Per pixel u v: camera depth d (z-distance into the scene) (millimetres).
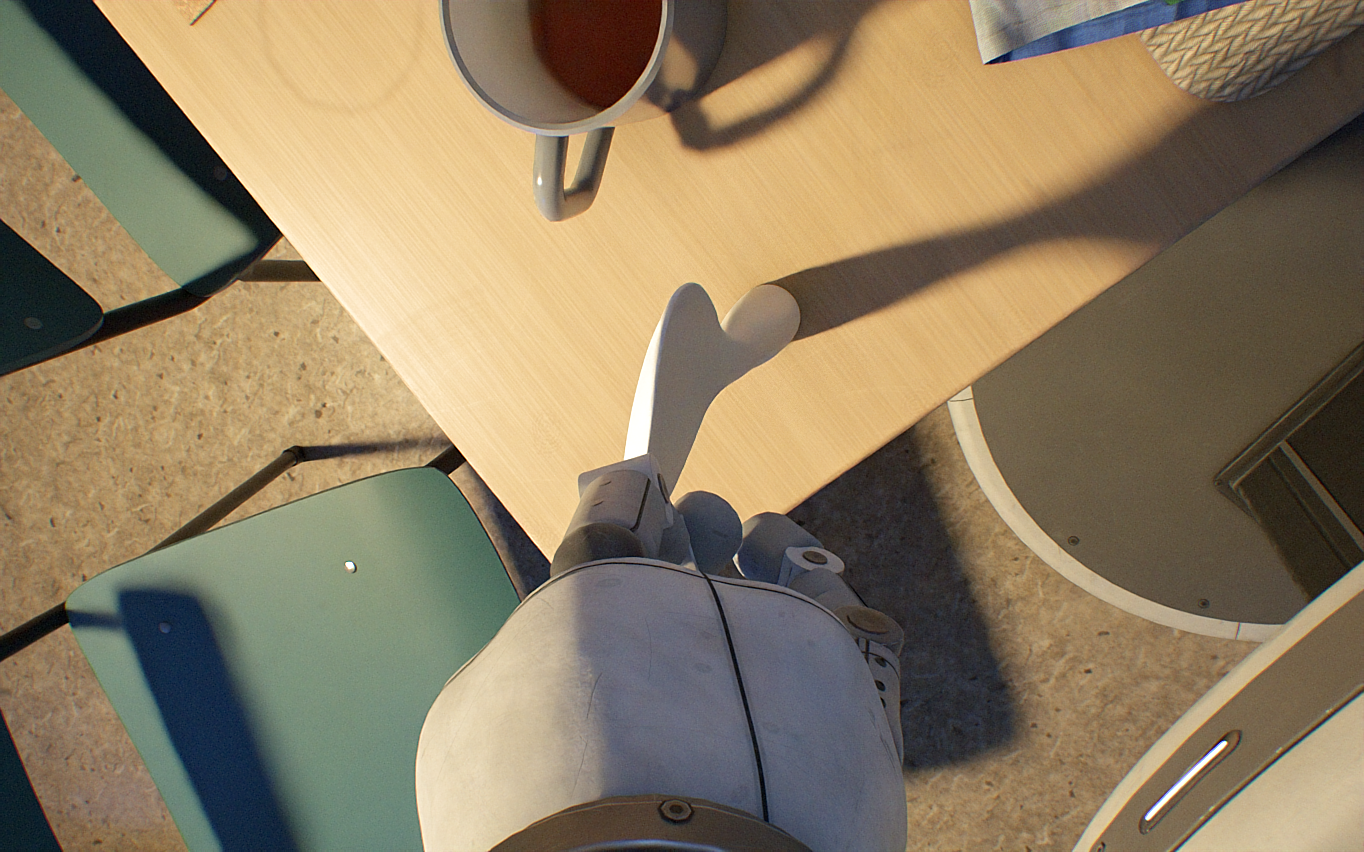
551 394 524
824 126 458
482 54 409
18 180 1454
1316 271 872
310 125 518
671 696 149
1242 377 907
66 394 1530
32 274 770
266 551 942
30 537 1619
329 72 508
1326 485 791
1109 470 955
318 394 1424
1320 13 398
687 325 354
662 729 145
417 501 895
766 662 159
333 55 505
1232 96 413
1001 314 460
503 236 508
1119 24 415
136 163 874
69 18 859
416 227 518
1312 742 266
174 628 995
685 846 125
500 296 517
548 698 152
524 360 522
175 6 519
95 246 1451
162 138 863
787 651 161
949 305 465
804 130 460
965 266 459
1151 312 912
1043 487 974
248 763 1024
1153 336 916
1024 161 442
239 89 522
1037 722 1291
